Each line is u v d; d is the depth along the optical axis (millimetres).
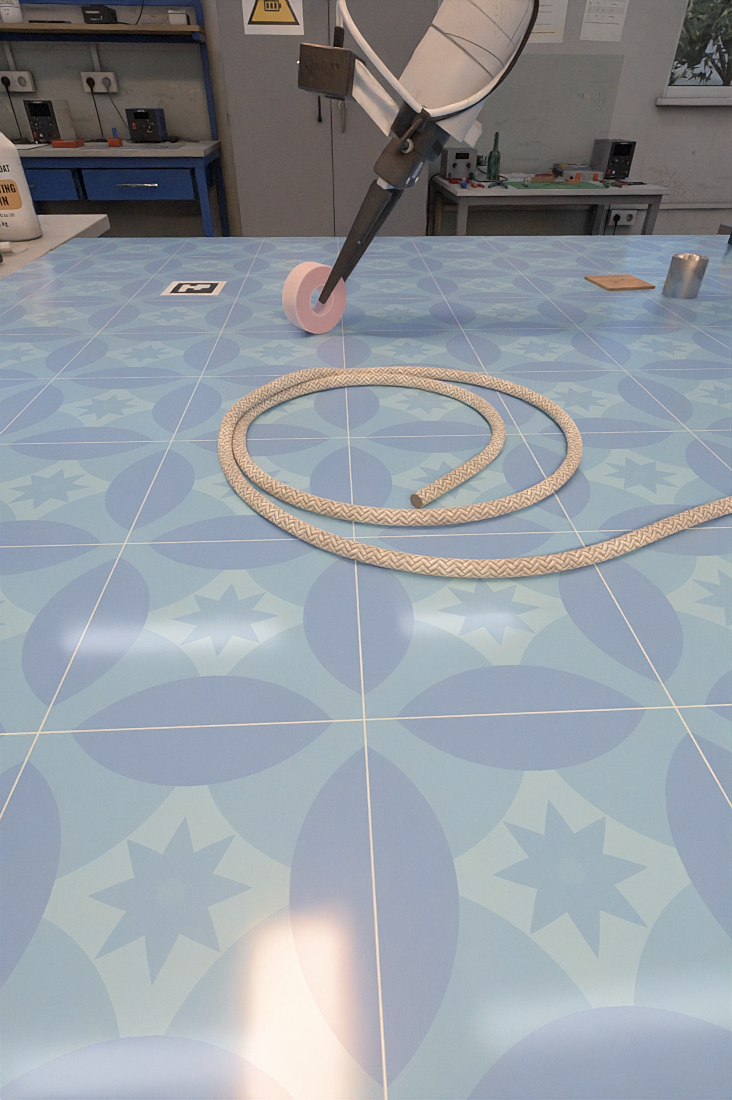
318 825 217
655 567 338
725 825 218
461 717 256
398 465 429
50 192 2606
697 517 364
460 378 548
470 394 507
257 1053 165
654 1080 161
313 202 2863
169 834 214
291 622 301
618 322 704
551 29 2944
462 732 250
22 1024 170
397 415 497
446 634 295
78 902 196
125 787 229
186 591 319
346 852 210
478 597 317
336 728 251
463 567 323
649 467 429
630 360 603
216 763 237
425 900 197
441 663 280
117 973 180
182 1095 158
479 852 210
